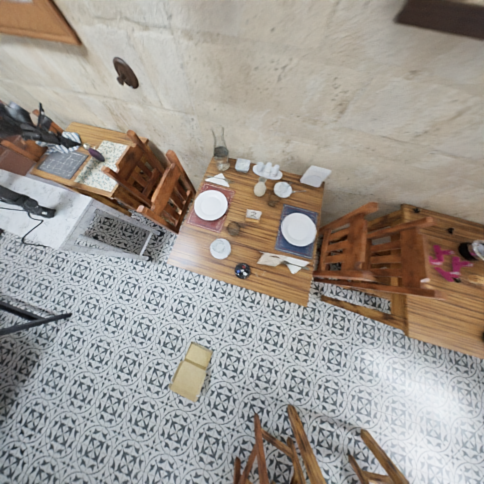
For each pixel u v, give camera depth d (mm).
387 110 460
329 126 562
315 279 1354
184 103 642
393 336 1251
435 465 1004
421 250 587
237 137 739
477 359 1196
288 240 697
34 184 772
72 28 488
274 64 439
